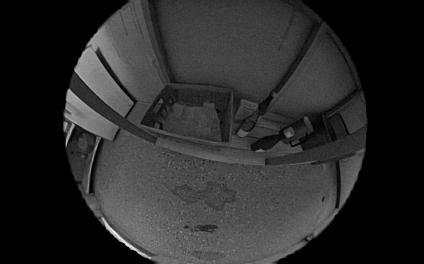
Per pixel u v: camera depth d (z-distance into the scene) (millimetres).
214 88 383
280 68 264
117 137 483
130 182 329
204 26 174
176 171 446
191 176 442
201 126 401
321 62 116
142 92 583
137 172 386
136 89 543
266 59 254
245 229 245
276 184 415
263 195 382
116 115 144
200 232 232
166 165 456
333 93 174
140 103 714
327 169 385
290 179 421
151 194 331
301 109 430
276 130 476
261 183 429
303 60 149
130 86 501
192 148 386
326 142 208
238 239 195
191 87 393
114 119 138
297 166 473
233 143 412
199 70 381
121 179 313
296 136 326
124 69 319
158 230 179
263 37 173
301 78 251
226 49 261
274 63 256
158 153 489
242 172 472
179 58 317
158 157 475
